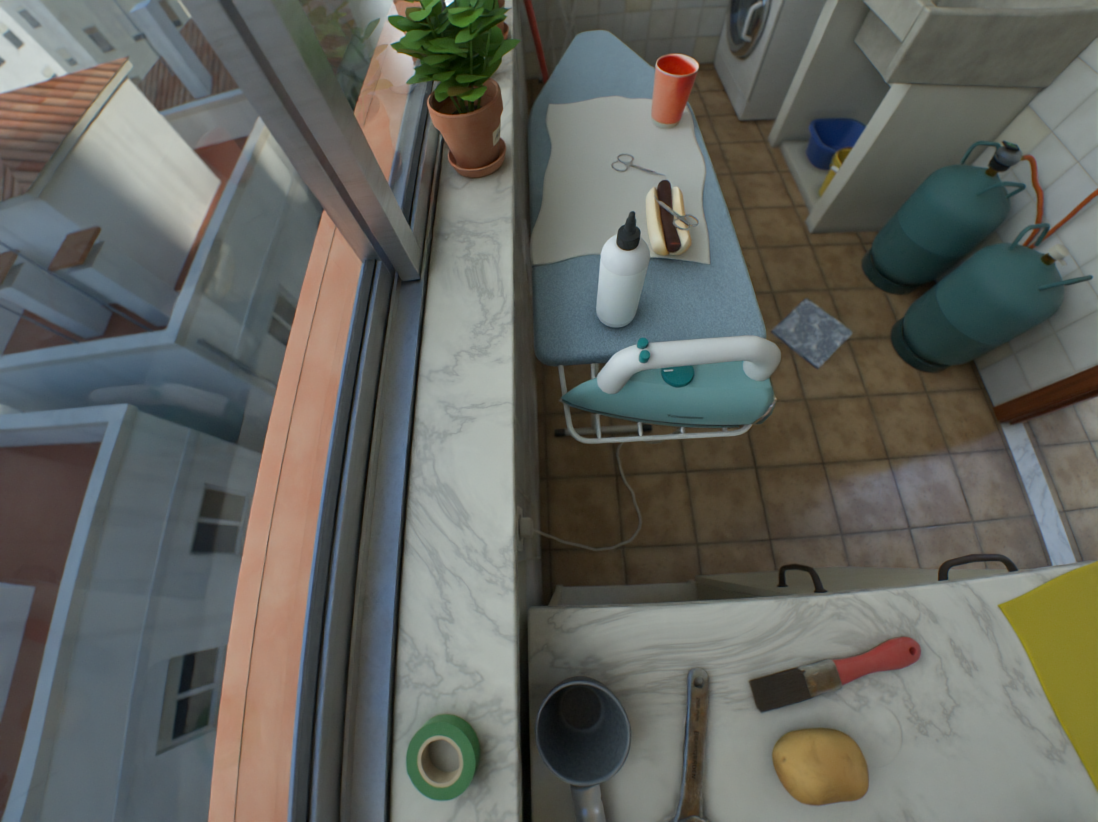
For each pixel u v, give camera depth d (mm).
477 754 303
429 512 393
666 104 679
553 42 2084
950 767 327
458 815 295
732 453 1330
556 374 1510
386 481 413
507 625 347
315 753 288
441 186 567
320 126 309
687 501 1289
